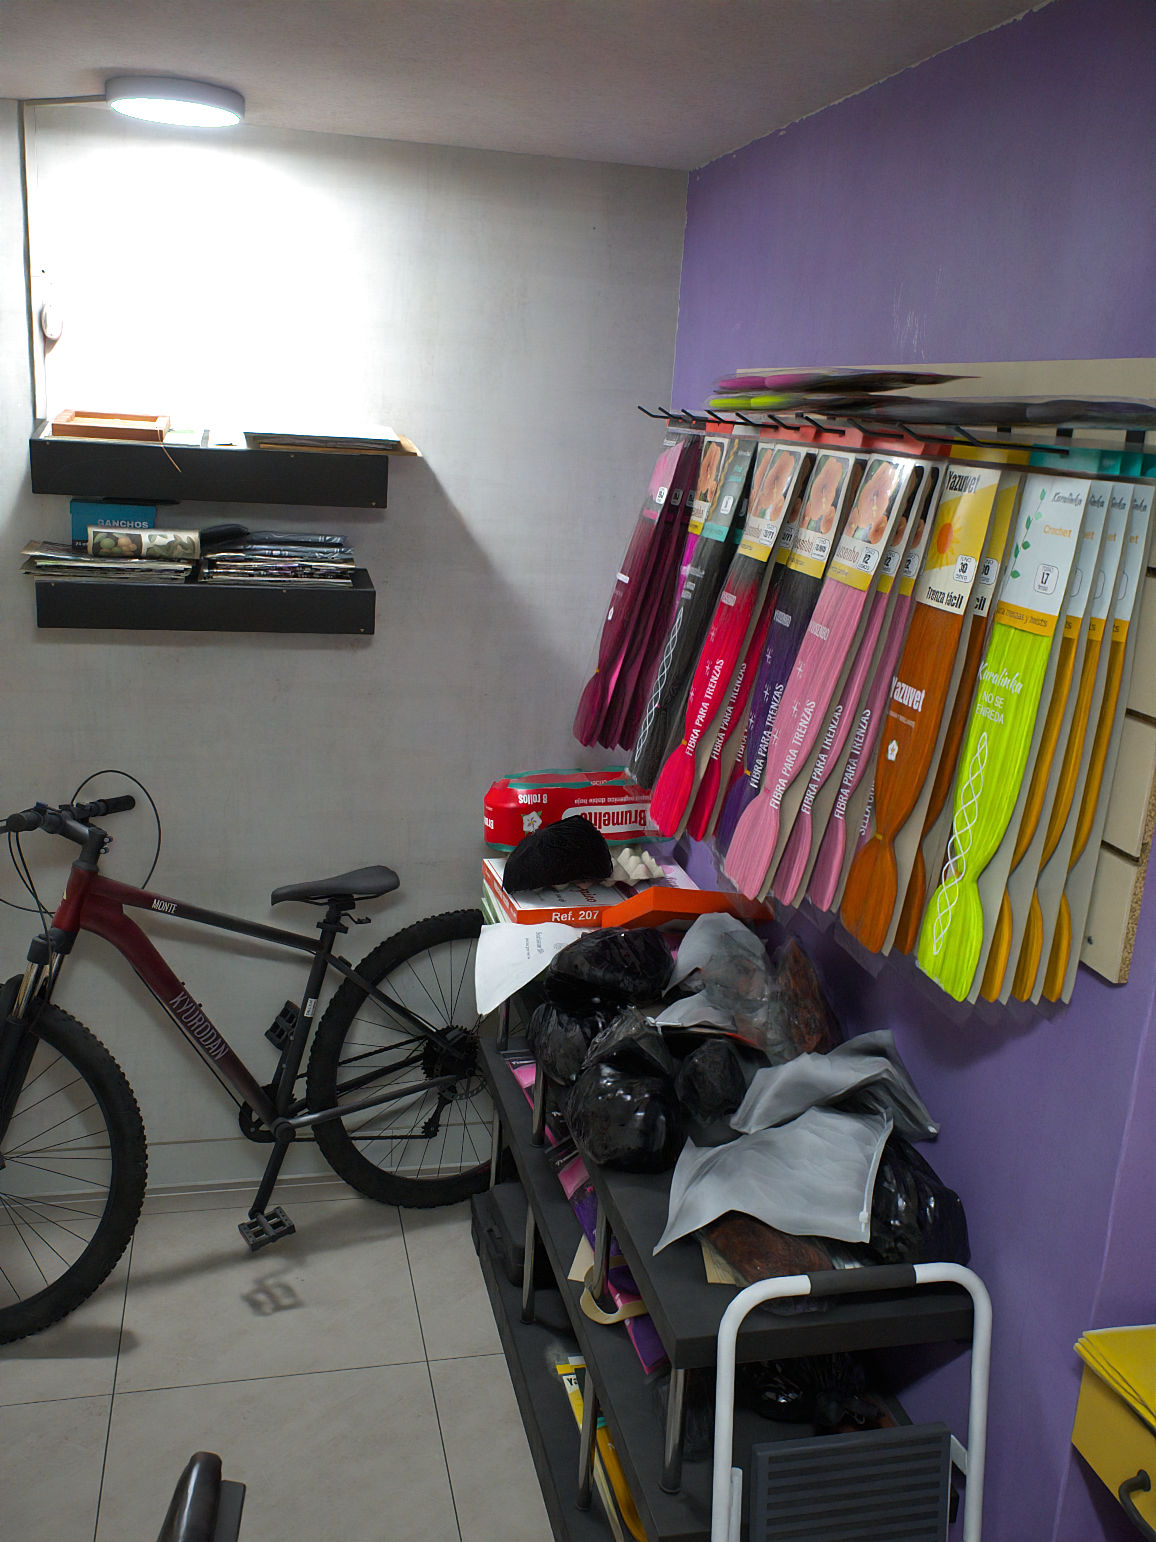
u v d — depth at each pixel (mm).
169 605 2758
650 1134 1998
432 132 2718
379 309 2904
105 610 2733
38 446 2625
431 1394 2680
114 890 2727
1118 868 1491
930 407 1519
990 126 1776
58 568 2706
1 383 2779
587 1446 2249
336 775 3150
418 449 2998
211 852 3132
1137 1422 1456
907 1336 1748
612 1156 2004
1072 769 1483
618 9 1795
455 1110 3447
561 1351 2657
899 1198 1785
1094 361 1531
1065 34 1615
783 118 2392
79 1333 2790
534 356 3002
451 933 3149
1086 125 1575
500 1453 2542
